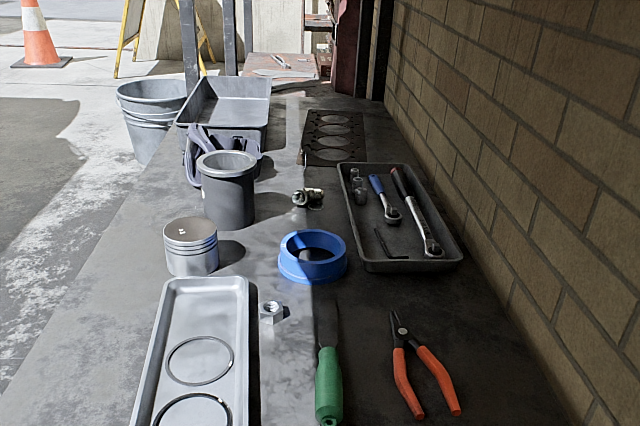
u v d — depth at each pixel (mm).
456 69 994
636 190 480
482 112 859
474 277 743
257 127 1099
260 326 629
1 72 2660
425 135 1210
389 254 772
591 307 549
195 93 1327
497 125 798
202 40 2824
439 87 1103
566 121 601
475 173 888
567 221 597
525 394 551
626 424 491
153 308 650
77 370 553
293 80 1935
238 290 684
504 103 773
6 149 1746
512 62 747
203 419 501
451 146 1019
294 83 1878
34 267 1147
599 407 533
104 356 573
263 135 1118
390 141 1243
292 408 521
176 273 709
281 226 851
